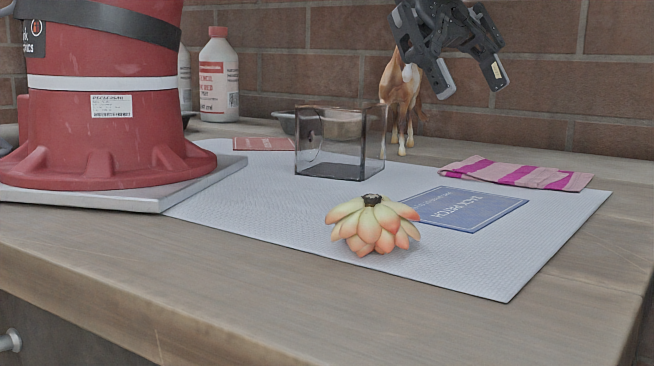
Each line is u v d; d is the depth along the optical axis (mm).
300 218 462
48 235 413
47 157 512
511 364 254
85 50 493
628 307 316
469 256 384
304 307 306
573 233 445
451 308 310
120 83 508
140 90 533
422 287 337
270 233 424
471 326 289
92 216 462
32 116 524
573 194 567
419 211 485
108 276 342
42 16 494
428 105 960
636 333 327
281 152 765
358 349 264
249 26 1150
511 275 351
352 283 340
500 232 438
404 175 637
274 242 407
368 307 308
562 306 315
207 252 386
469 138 930
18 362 483
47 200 481
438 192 554
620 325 294
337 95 1059
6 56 1593
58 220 449
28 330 463
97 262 363
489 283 339
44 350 453
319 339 273
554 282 349
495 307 312
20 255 388
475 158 724
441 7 602
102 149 510
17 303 466
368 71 1014
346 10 1018
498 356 261
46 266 371
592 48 806
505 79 629
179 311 302
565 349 269
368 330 283
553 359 260
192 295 318
